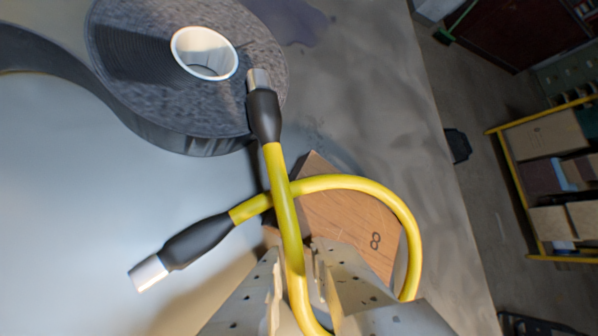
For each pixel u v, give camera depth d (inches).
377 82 8.06
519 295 72.82
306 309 3.66
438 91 87.15
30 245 3.07
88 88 3.73
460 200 8.41
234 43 4.39
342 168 6.11
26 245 3.05
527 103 139.30
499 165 94.06
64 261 3.17
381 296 2.49
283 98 4.59
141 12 3.66
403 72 9.13
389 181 6.85
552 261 91.64
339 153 6.22
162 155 4.14
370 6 9.41
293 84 6.15
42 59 3.33
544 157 85.89
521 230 86.57
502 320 64.83
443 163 8.59
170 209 3.95
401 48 9.63
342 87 7.08
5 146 3.22
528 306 73.47
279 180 3.49
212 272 3.98
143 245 3.64
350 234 4.83
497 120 107.54
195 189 4.24
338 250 3.57
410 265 5.56
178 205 4.03
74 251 3.25
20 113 3.40
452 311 6.53
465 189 75.84
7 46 3.08
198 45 4.45
